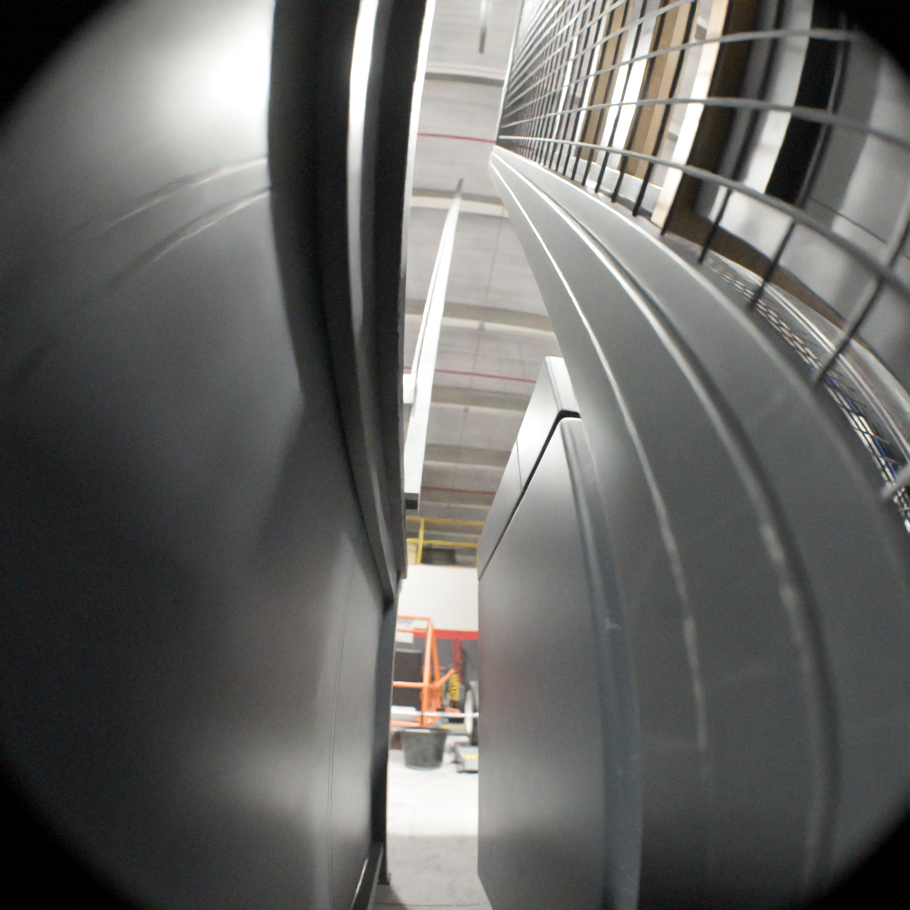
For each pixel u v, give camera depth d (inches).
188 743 2.85
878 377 27.07
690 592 4.43
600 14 6.42
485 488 389.76
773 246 5.88
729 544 3.82
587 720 8.27
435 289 48.37
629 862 4.07
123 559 2.59
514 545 20.34
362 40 3.72
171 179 2.31
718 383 4.71
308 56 3.49
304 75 3.78
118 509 2.58
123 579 2.54
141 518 2.99
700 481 4.64
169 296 3.08
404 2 3.90
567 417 15.15
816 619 2.36
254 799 3.98
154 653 2.82
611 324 7.99
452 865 17.14
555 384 16.13
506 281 206.40
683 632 4.34
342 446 13.35
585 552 11.03
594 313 9.02
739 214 6.85
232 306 4.64
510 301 217.64
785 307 24.25
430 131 133.34
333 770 10.19
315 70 4.01
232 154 3.21
